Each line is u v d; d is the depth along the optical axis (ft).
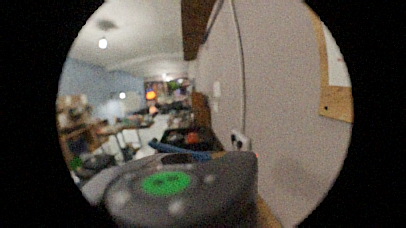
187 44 4.704
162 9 3.925
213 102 4.082
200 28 3.258
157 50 10.054
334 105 0.372
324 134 0.471
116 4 2.295
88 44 4.057
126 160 5.117
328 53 0.333
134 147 7.771
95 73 8.124
